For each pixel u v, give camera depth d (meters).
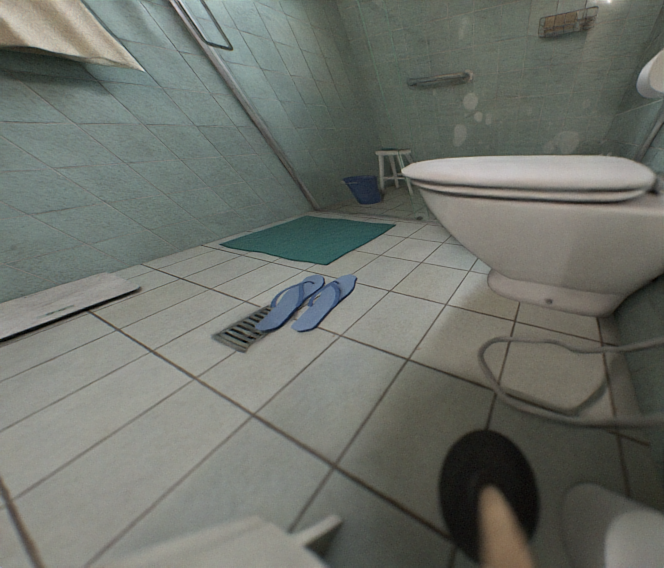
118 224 0.785
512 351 0.455
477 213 0.346
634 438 0.320
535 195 0.281
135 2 0.704
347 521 0.259
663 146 0.530
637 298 0.451
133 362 0.462
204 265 0.827
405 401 0.375
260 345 0.490
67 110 0.653
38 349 0.501
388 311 0.573
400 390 0.392
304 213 1.390
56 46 0.575
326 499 0.276
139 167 0.793
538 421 0.343
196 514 0.268
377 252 0.875
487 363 0.433
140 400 0.392
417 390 0.391
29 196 0.637
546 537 0.244
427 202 0.423
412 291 0.644
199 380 0.421
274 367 0.441
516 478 0.243
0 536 0.258
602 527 0.189
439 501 0.261
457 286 0.659
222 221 1.041
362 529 0.253
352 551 0.240
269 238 1.025
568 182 0.256
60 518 0.269
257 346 0.488
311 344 0.488
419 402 0.373
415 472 0.295
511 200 0.307
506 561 0.084
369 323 0.538
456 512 0.226
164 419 0.363
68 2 0.576
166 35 0.772
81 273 0.744
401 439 0.328
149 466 0.310
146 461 0.315
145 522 0.264
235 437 0.337
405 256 0.837
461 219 0.380
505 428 0.336
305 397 0.387
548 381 0.397
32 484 0.297
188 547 0.155
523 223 0.326
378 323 0.537
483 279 0.686
